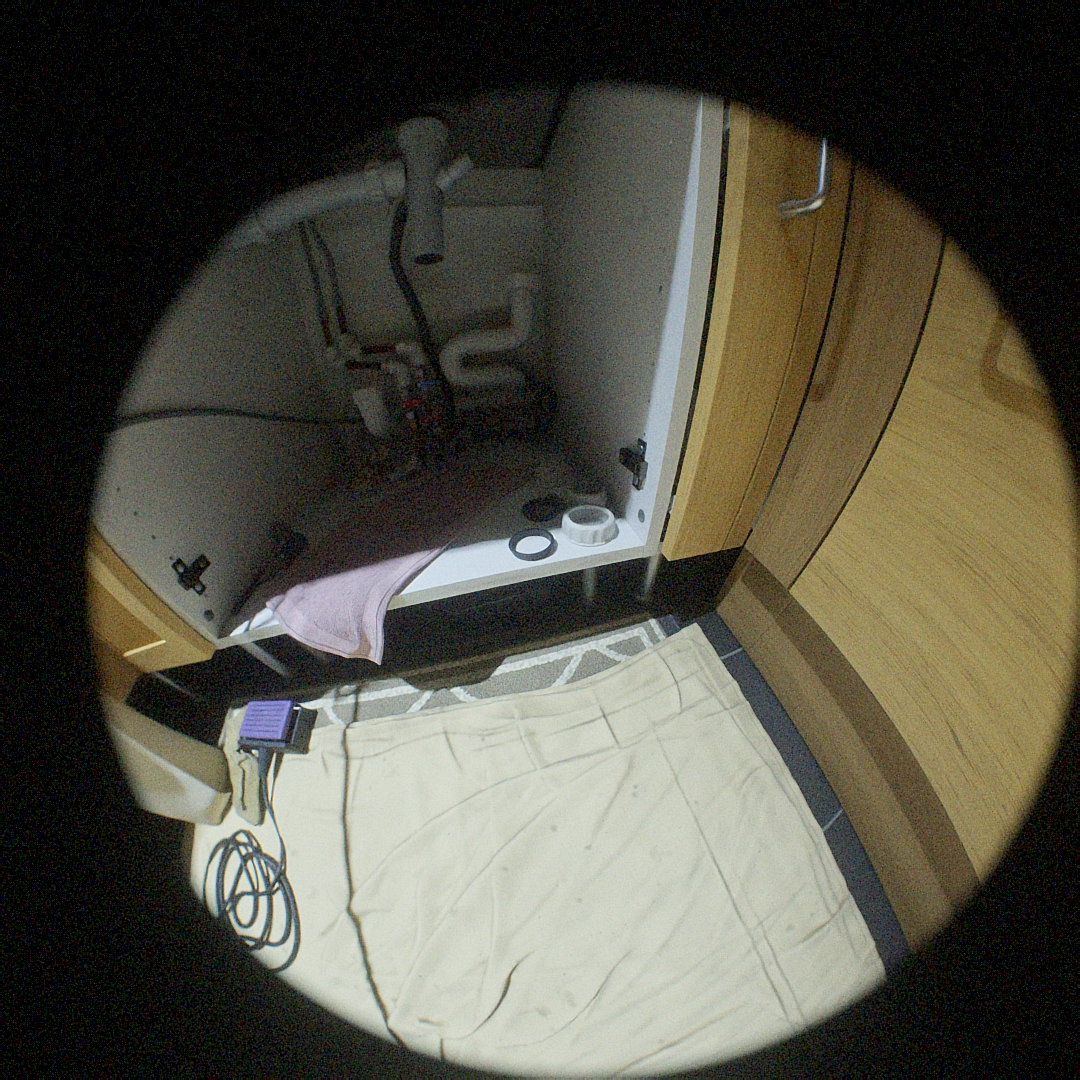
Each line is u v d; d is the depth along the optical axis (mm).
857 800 169
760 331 118
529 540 270
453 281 313
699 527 247
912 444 93
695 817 214
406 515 308
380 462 494
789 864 153
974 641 68
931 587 100
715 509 236
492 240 271
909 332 60
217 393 113
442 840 186
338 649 196
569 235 205
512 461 451
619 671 354
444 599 375
